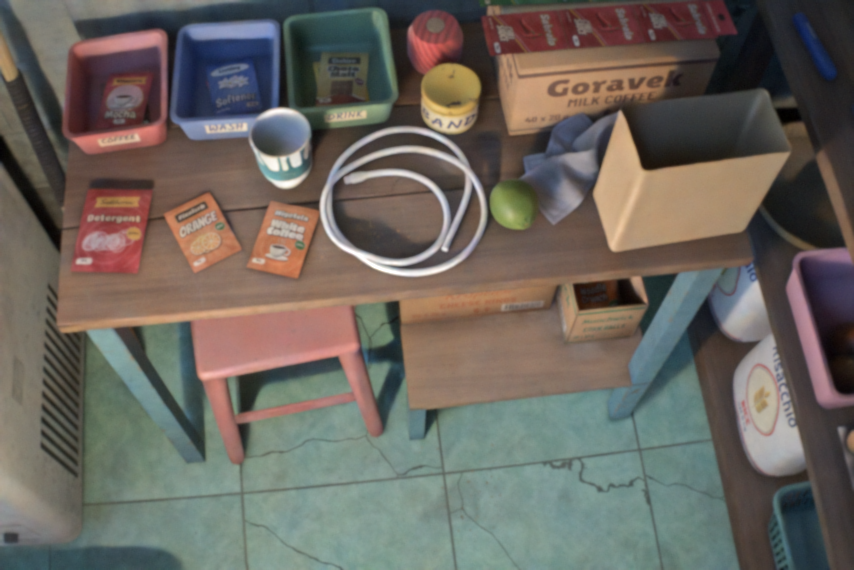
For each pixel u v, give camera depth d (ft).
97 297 4.060
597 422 6.377
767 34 4.815
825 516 4.607
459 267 4.149
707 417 6.382
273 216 4.232
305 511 6.081
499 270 4.145
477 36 4.727
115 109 4.414
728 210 4.032
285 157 4.003
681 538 6.025
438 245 4.166
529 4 4.186
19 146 5.364
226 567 5.906
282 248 4.141
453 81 4.345
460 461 6.248
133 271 4.094
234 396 6.421
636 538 6.025
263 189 4.312
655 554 5.978
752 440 5.794
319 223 4.236
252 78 4.532
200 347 5.058
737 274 5.893
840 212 4.133
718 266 4.223
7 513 4.988
